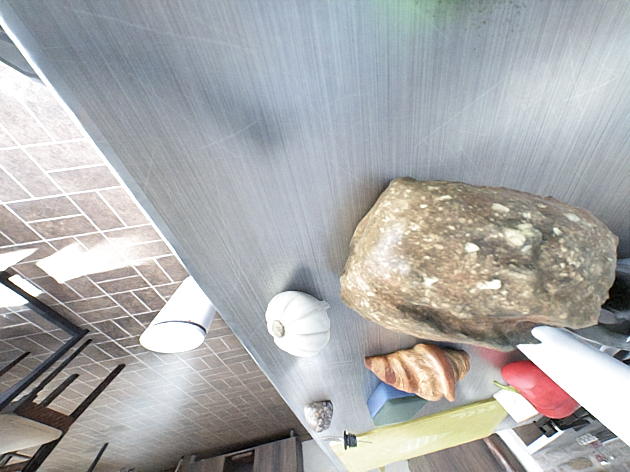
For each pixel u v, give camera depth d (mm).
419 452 566
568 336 264
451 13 97
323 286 177
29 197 872
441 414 418
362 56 100
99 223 973
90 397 1274
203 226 131
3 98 708
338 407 321
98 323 1283
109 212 955
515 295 83
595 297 89
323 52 96
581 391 224
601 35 112
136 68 89
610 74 123
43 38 80
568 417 487
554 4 101
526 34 106
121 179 110
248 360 1752
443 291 91
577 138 142
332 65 100
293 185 127
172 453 2506
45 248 993
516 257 85
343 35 94
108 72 88
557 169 153
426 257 91
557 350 252
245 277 158
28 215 907
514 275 82
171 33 85
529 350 274
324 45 95
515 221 86
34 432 997
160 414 1979
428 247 91
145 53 87
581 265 85
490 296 85
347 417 350
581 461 1178
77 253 1031
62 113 752
